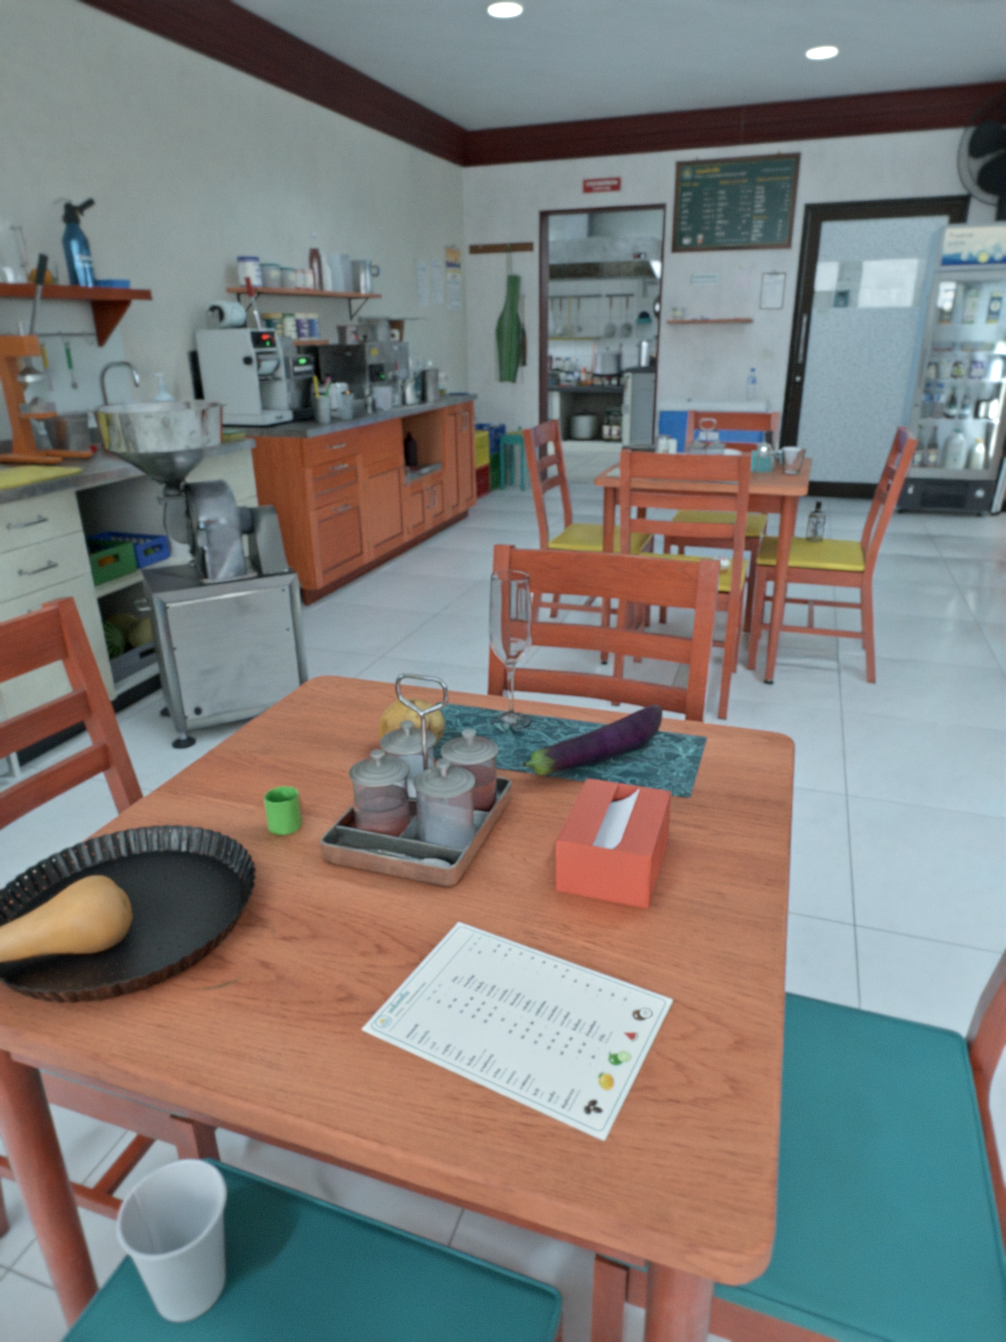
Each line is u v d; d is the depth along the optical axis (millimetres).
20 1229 1290
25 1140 820
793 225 5942
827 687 3154
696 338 6430
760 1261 515
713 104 5722
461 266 6729
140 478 3171
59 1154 859
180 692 2721
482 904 823
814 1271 783
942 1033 1046
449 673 3337
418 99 5479
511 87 5238
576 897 831
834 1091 966
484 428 7235
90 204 3130
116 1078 656
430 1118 601
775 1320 776
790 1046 1025
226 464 3357
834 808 2371
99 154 3306
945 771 2555
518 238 6594
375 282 5461
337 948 767
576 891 833
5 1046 693
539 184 6406
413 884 854
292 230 4552
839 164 5744
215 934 786
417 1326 745
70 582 2690
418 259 6003
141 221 3546
